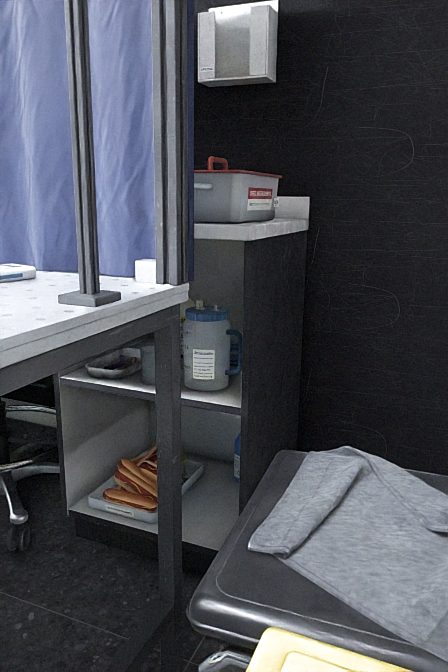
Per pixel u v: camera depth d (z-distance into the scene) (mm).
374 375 1544
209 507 1507
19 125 1002
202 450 1803
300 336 1570
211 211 1179
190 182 887
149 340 1771
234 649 639
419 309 1458
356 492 870
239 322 1650
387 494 865
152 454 1607
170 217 850
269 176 1306
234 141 1555
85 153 674
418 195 1398
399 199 1418
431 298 1440
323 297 1553
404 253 1442
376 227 1455
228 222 1173
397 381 1523
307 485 889
